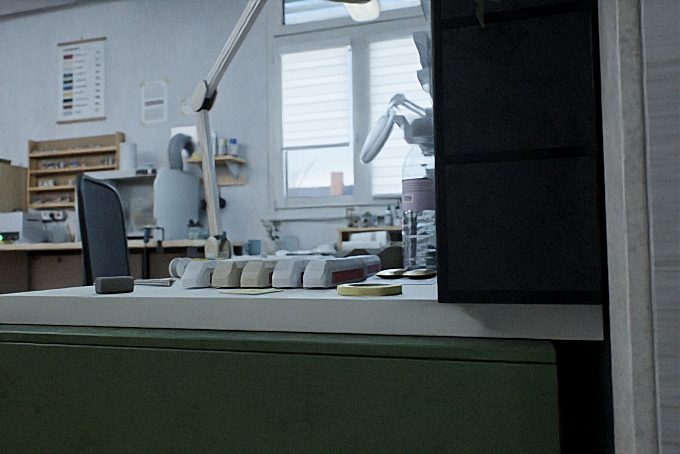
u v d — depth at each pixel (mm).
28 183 3980
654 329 393
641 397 397
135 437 613
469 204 522
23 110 4120
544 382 490
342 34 3405
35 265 4036
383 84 3268
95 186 2032
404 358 529
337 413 545
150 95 3792
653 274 393
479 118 522
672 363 387
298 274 767
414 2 3498
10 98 4161
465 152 525
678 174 390
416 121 757
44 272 4009
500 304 551
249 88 3575
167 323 662
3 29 4205
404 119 732
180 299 658
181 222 3404
